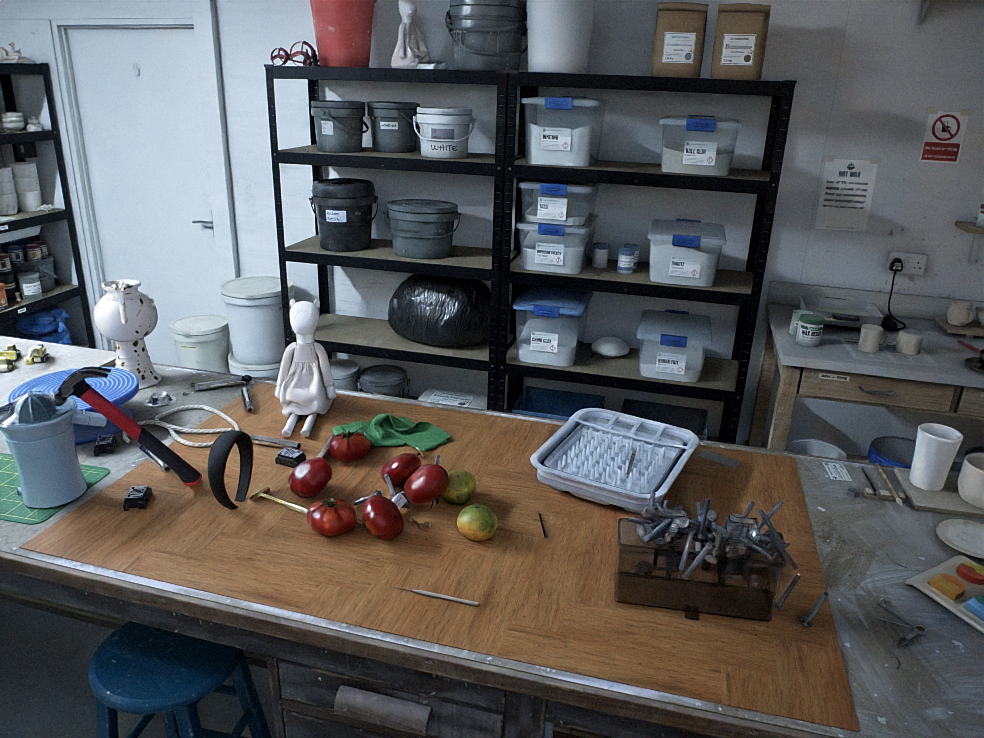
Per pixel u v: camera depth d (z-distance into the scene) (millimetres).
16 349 2257
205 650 1574
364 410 2021
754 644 1214
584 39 2851
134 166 4048
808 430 3526
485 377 3877
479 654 1180
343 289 3912
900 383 2644
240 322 3657
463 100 3400
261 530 1477
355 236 3397
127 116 3949
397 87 3457
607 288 3083
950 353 2775
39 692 2206
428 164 3094
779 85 2649
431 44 3347
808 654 1194
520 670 1150
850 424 3463
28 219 3885
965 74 2850
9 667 2294
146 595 1297
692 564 1220
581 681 1132
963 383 2558
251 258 3991
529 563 1404
